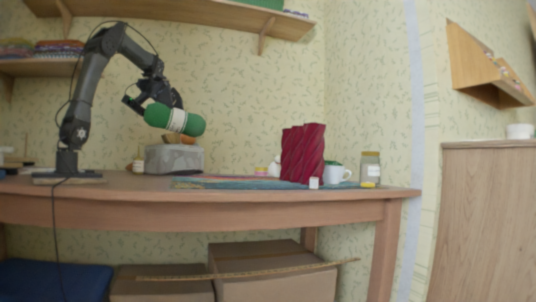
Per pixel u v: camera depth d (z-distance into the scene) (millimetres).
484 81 691
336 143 1374
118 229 536
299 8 1450
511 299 483
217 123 1291
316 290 944
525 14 1352
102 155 1088
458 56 780
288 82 1428
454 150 730
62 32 977
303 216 707
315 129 809
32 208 455
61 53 813
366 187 808
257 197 584
